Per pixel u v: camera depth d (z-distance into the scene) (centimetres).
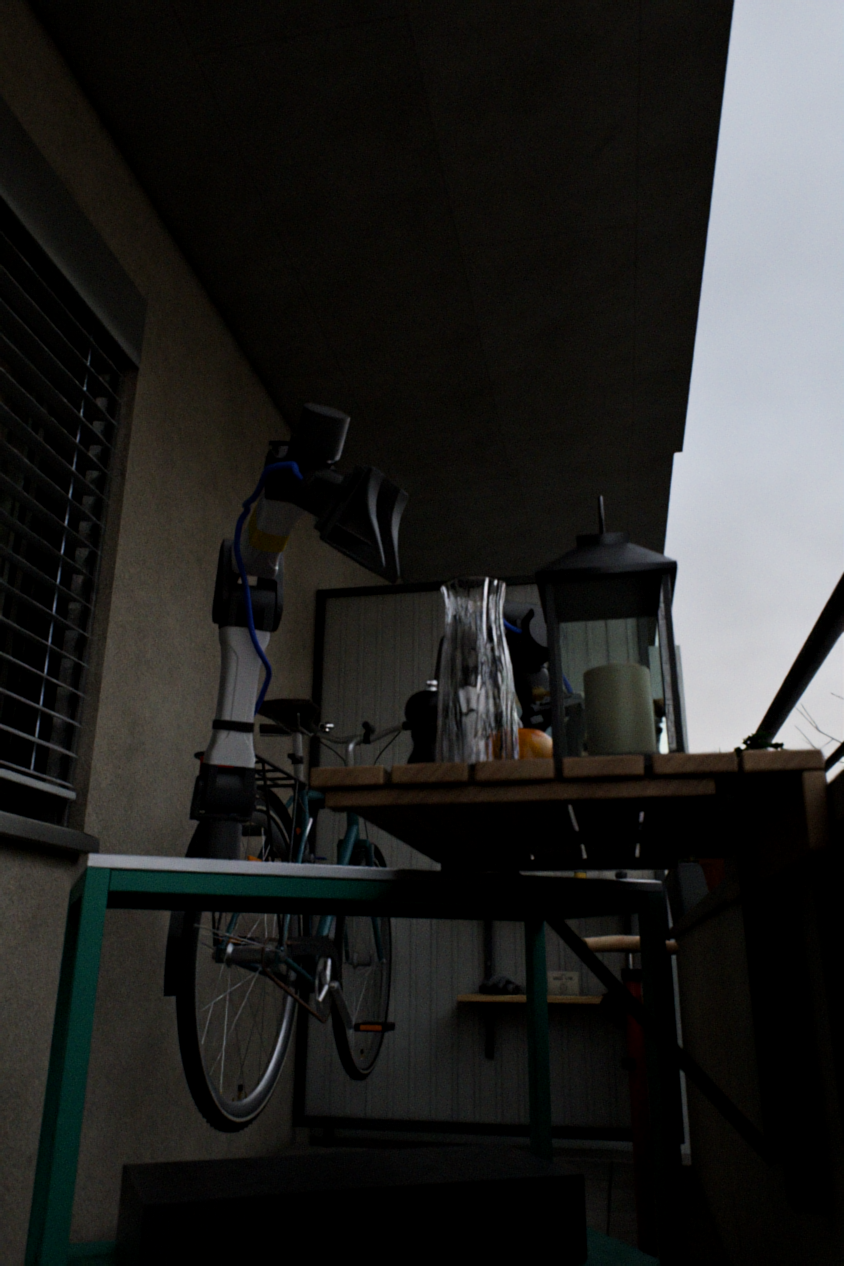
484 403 358.4
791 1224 116.3
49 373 227.0
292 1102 335.4
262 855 239.0
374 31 217.3
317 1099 336.2
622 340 321.8
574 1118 317.9
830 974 79.3
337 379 345.0
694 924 232.5
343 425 114.2
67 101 225.4
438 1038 334.6
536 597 380.2
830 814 75.4
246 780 135.5
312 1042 342.8
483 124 240.7
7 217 207.9
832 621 140.7
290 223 273.3
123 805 231.6
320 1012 247.6
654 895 137.5
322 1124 332.1
